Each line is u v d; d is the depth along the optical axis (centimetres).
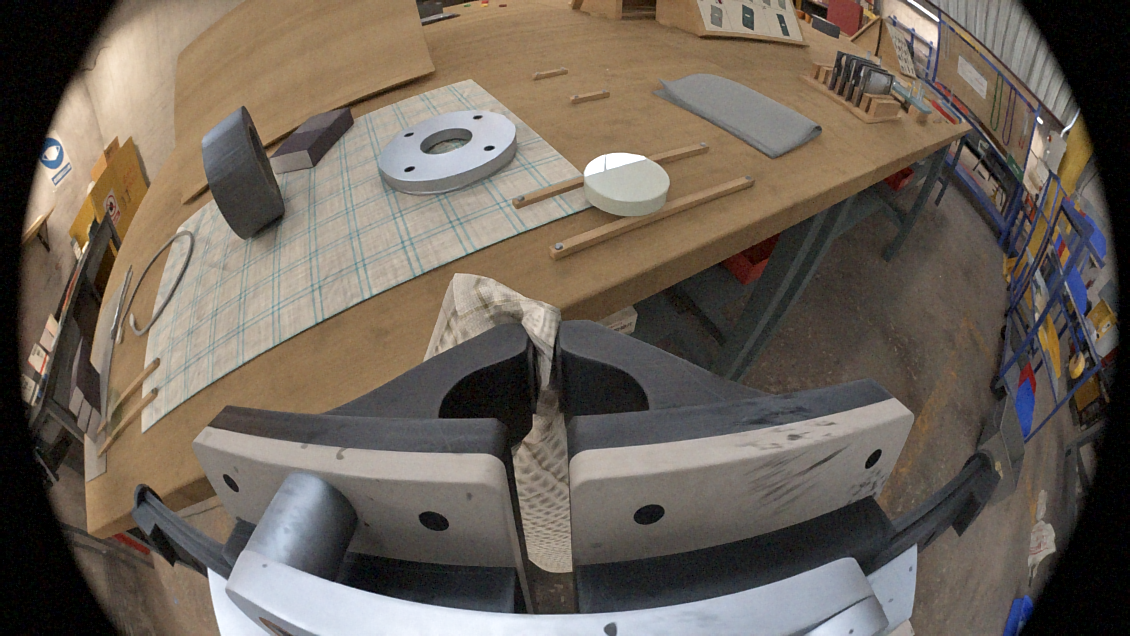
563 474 15.3
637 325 93.4
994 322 116.1
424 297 24.7
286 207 31.7
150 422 17.0
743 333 69.0
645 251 26.8
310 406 20.0
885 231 151.1
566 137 36.1
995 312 120.3
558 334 10.0
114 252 87.9
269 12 31.0
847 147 39.1
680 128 37.7
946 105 89.8
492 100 41.8
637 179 28.1
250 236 28.0
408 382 7.0
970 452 80.3
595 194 27.5
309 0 34.1
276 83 38.0
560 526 21.0
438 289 25.0
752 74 52.1
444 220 28.8
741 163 34.0
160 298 25.5
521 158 33.5
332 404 20.2
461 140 36.1
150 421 17.1
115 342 21.8
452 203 30.0
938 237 153.6
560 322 10.5
